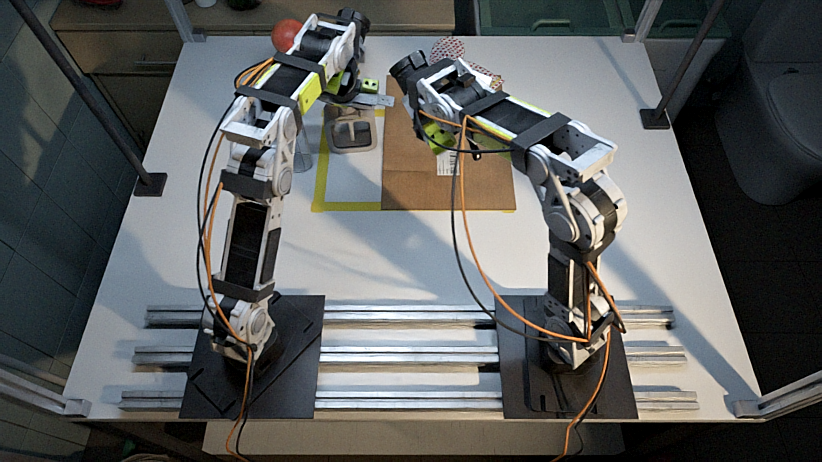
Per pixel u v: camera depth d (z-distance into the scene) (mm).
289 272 1066
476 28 1622
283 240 1105
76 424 1692
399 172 1193
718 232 2171
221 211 1143
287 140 740
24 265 1465
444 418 918
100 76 1738
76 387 946
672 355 950
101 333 999
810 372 1868
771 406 869
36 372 1364
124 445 1743
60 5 1587
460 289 1046
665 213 1139
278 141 721
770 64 2097
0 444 1383
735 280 2057
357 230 1117
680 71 1139
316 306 988
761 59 2072
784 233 2168
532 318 964
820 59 2071
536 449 1527
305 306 988
